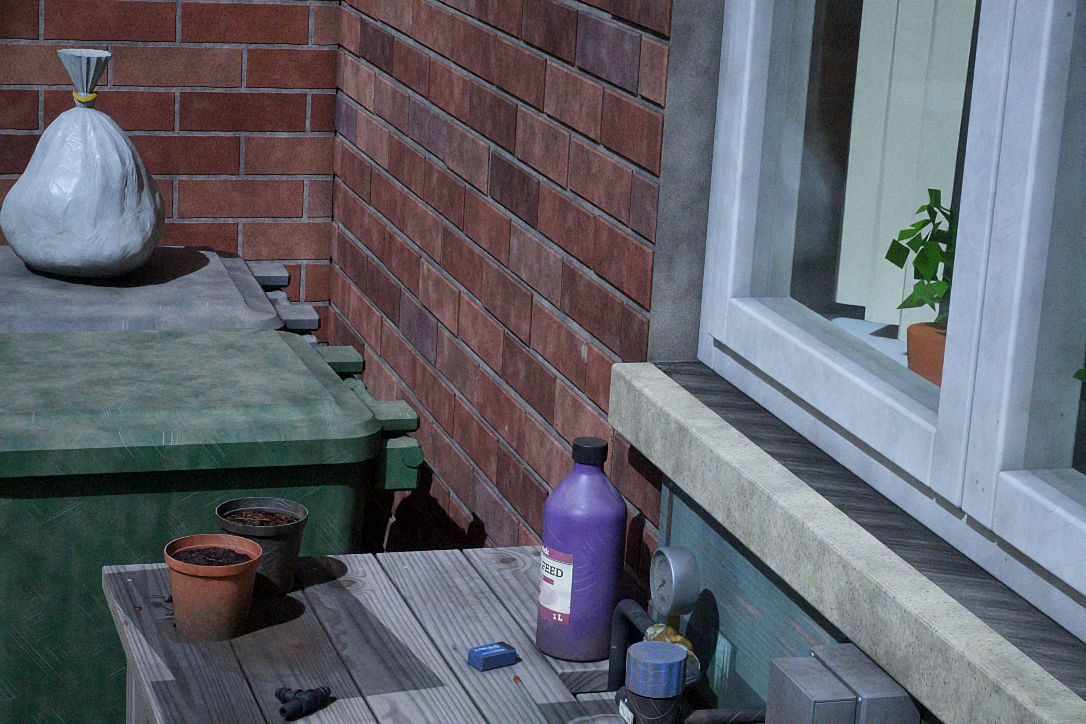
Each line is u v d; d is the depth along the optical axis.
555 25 2.865
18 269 3.532
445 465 3.406
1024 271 1.886
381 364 3.778
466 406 3.298
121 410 2.870
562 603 2.509
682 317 2.587
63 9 3.875
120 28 3.910
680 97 2.518
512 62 3.040
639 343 2.602
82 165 3.418
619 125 2.649
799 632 2.149
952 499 2.002
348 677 2.449
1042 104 1.851
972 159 1.955
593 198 2.745
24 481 2.815
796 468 2.232
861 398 2.171
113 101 3.938
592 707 2.410
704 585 2.374
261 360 3.115
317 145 4.061
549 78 2.891
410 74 3.551
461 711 2.381
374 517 3.841
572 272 2.827
